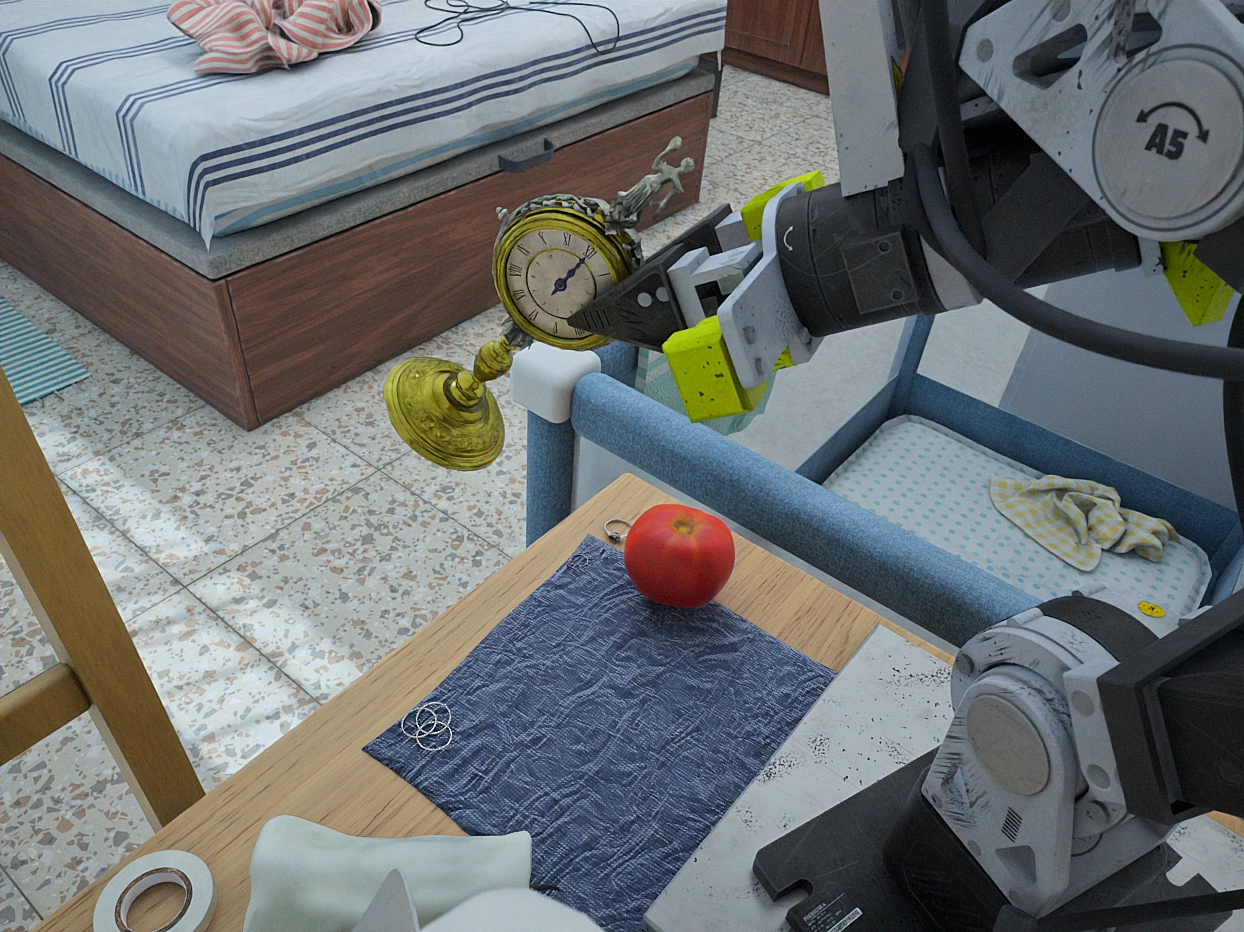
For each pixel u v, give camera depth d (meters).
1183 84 0.217
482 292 2.159
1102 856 0.360
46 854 1.149
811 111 3.459
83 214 1.778
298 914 0.359
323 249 1.736
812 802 0.451
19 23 1.722
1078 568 1.411
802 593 0.573
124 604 1.455
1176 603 1.379
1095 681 0.290
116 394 1.854
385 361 2.006
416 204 1.878
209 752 1.272
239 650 1.405
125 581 1.490
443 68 1.764
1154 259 0.276
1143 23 0.256
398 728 0.477
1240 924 0.421
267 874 0.359
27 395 1.820
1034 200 0.278
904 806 0.402
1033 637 0.324
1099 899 0.356
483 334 2.125
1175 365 0.185
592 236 0.365
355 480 1.715
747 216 0.361
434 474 1.745
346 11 1.765
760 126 3.296
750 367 0.292
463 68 1.794
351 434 1.815
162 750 0.628
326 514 1.641
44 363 1.903
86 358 1.938
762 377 0.299
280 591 1.499
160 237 1.620
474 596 0.550
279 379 1.794
